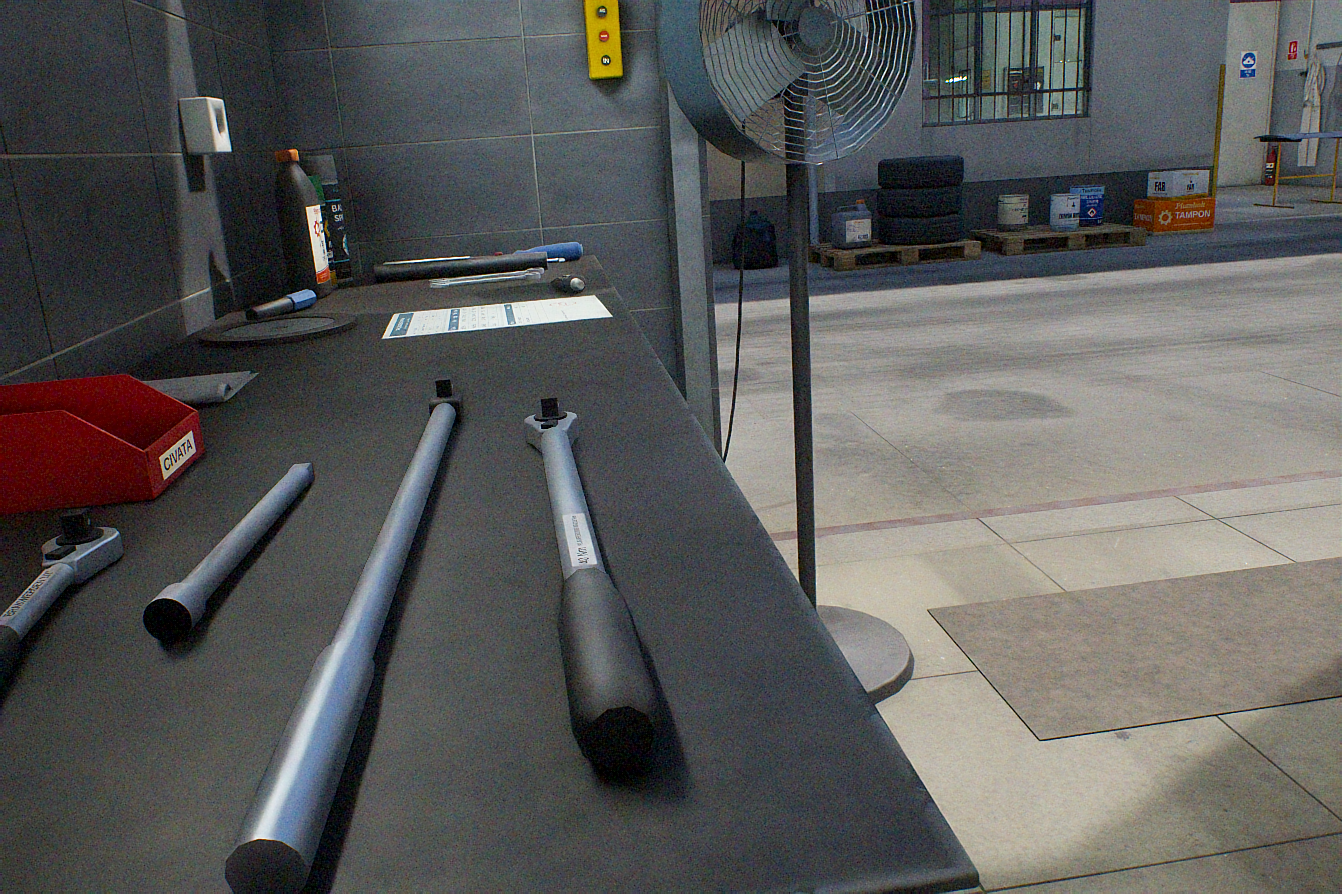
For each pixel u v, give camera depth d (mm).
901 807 337
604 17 2178
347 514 655
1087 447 3400
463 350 1177
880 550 2688
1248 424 3526
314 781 338
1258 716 1840
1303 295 5805
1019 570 2511
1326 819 1560
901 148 8971
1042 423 3700
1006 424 3718
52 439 690
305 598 532
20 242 1025
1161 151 9283
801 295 1922
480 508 649
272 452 810
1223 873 1467
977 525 2809
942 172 7976
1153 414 3717
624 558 556
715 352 2464
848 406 4108
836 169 8948
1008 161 9126
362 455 784
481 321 1365
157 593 550
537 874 317
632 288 2396
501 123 2257
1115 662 2053
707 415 2369
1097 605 2297
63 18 1168
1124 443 3415
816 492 3153
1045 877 1487
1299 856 1487
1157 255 7770
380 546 540
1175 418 3651
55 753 401
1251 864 1480
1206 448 3308
